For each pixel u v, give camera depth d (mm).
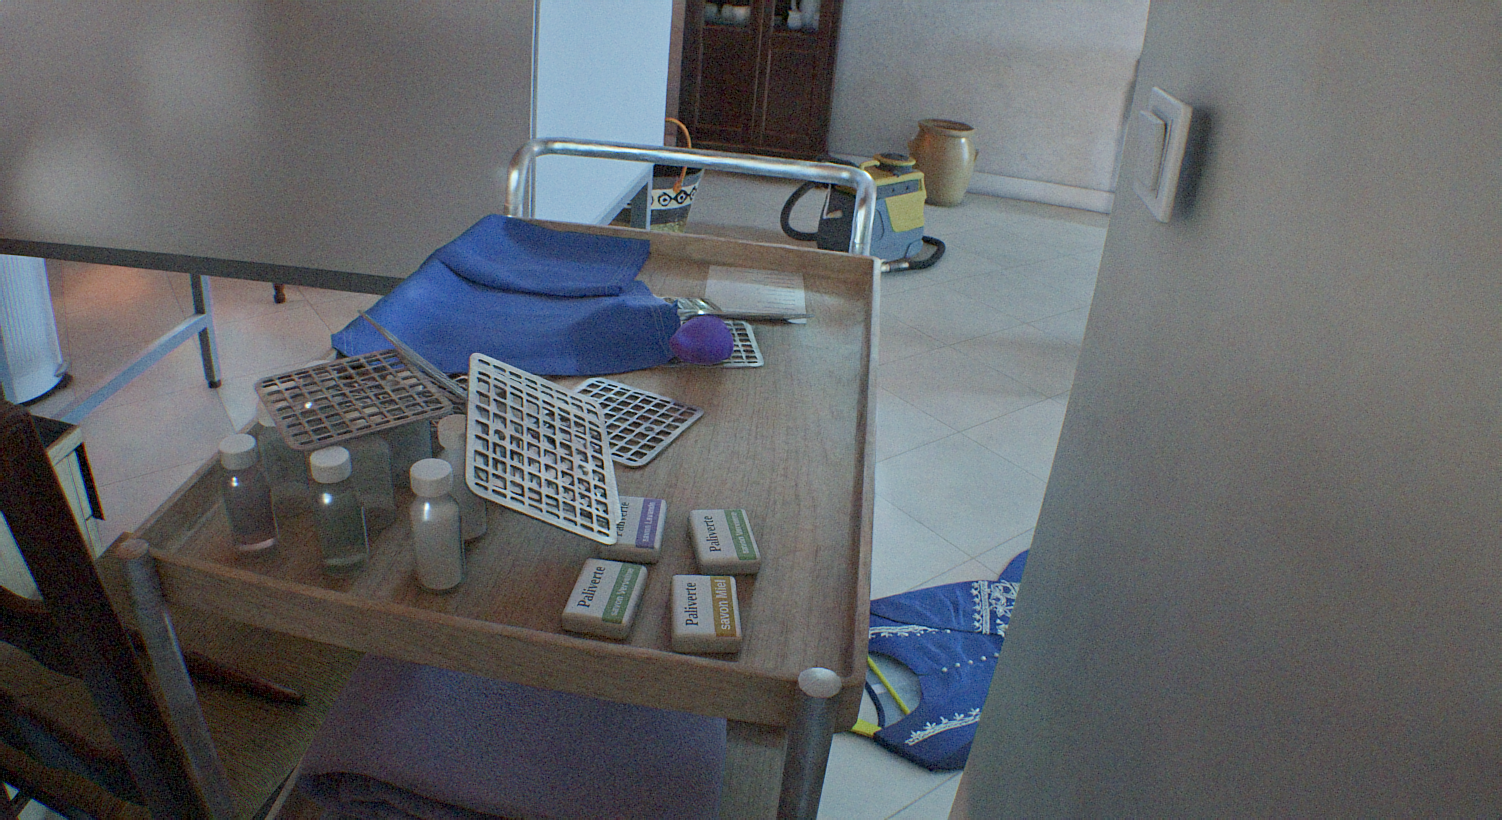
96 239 1425
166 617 547
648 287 1064
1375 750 326
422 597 585
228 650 1009
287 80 1265
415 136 1283
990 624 1896
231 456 556
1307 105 462
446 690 773
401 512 660
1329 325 426
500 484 593
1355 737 344
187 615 1045
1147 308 725
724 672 518
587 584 592
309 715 946
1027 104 4621
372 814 702
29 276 2173
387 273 1387
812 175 1180
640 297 1007
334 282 1416
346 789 705
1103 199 4768
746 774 901
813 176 1180
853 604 607
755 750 929
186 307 2894
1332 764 357
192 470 2102
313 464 556
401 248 1360
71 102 1312
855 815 1465
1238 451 521
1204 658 522
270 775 870
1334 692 370
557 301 999
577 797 704
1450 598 297
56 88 1304
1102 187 4755
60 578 555
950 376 2909
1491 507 280
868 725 1627
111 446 2143
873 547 2114
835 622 603
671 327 925
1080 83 4541
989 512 2273
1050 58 4507
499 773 717
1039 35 4464
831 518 705
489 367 654
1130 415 737
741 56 4379
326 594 534
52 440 1081
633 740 763
